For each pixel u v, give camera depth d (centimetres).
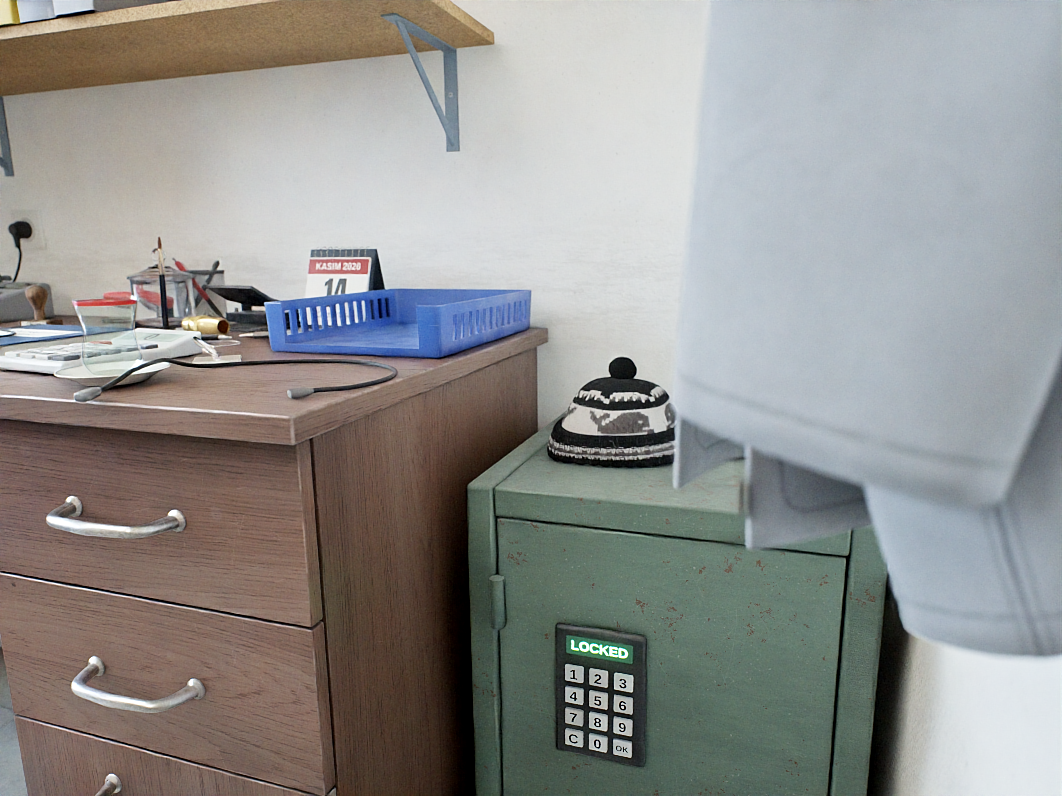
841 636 73.0
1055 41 18.6
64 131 147.8
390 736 79.0
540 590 81.5
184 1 99.2
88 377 69.0
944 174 20.4
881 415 22.7
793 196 23.2
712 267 26.1
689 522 74.2
